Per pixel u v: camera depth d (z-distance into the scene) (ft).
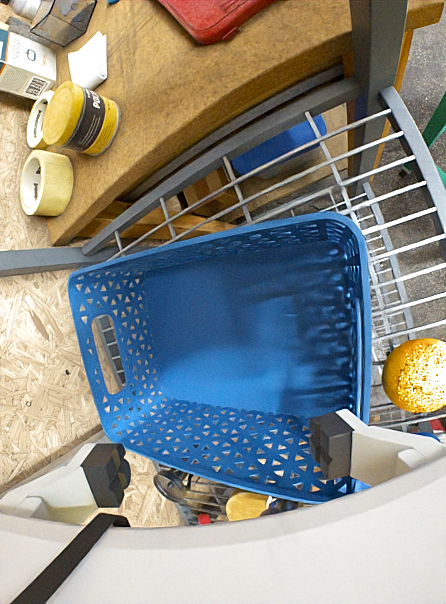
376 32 0.326
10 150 1.091
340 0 0.410
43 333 1.114
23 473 0.819
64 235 1.191
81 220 1.120
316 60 0.552
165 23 0.671
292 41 0.516
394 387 0.626
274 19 0.514
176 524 1.382
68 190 1.053
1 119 1.037
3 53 0.723
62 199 1.055
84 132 0.771
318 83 0.908
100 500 0.219
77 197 1.058
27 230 1.145
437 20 0.344
